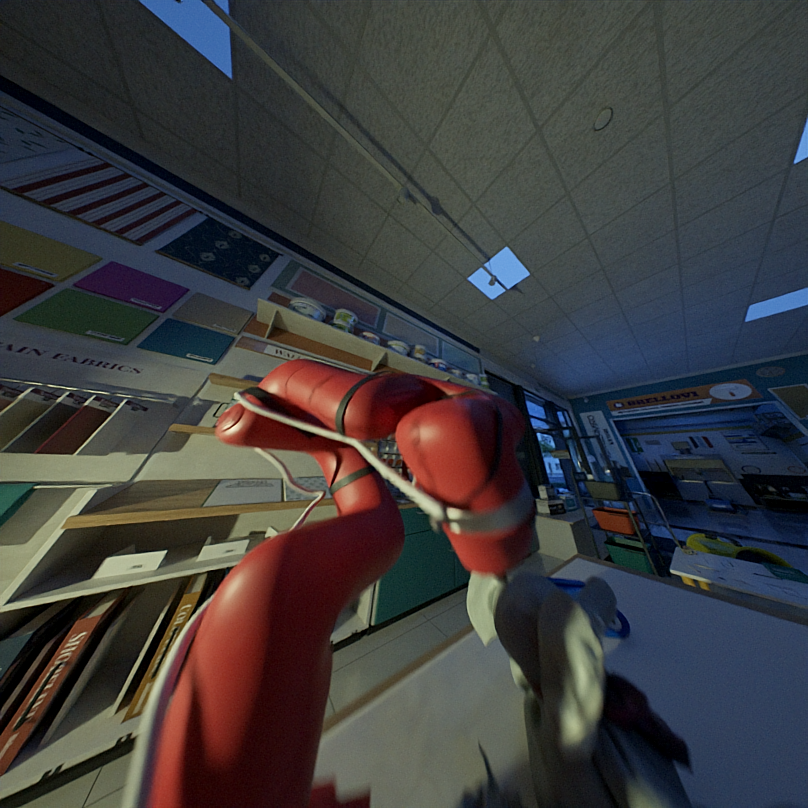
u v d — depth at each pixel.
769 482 5.876
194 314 1.410
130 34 1.200
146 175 1.555
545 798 0.154
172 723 0.093
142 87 1.371
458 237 2.212
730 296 2.837
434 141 1.561
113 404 0.986
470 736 0.208
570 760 0.147
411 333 2.910
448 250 2.348
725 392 4.543
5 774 0.525
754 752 0.203
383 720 0.219
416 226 2.122
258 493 1.064
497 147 1.581
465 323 3.537
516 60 1.241
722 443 6.712
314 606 0.118
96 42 1.226
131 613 0.871
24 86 1.333
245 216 1.985
